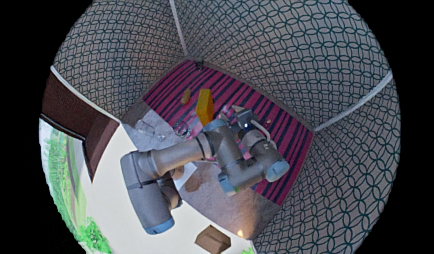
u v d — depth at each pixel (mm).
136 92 682
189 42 698
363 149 152
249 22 348
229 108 652
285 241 240
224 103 658
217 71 770
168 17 443
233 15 348
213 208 484
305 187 401
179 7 388
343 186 184
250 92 699
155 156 187
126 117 674
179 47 742
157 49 595
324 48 221
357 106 231
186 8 388
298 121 625
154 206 144
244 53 544
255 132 287
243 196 502
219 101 678
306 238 172
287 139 590
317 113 507
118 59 391
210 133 242
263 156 230
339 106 345
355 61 128
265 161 221
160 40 556
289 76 479
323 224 159
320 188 300
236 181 211
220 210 480
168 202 197
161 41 569
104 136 1690
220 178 223
